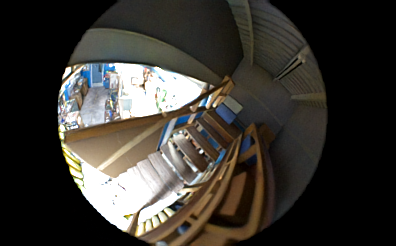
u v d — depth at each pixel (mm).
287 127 1207
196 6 325
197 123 1794
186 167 1326
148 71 5036
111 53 288
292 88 947
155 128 860
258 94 1889
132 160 999
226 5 348
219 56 1232
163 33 468
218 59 1283
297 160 397
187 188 951
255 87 1908
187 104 1020
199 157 1449
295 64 333
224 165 851
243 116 2298
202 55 992
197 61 1024
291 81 815
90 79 1995
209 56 1090
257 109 1972
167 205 1330
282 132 1333
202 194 530
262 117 1889
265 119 1826
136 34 317
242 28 759
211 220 196
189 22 487
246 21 505
